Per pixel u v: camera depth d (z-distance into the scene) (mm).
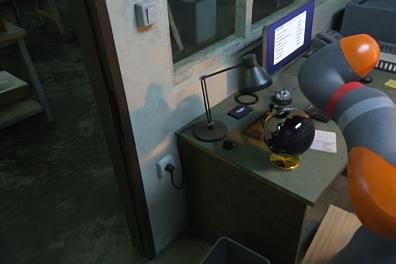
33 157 2745
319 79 977
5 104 3020
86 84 3666
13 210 2324
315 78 986
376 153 780
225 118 1769
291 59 1932
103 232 2153
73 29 4688
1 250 2088
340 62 962
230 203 1709
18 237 2154
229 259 1770
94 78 1376
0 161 2720
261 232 1656
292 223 1476
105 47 1216
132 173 1582
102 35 1191
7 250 2085
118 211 2280
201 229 2039
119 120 1438
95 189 2446
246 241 1781
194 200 1929
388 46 2269
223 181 1657
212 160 1633
